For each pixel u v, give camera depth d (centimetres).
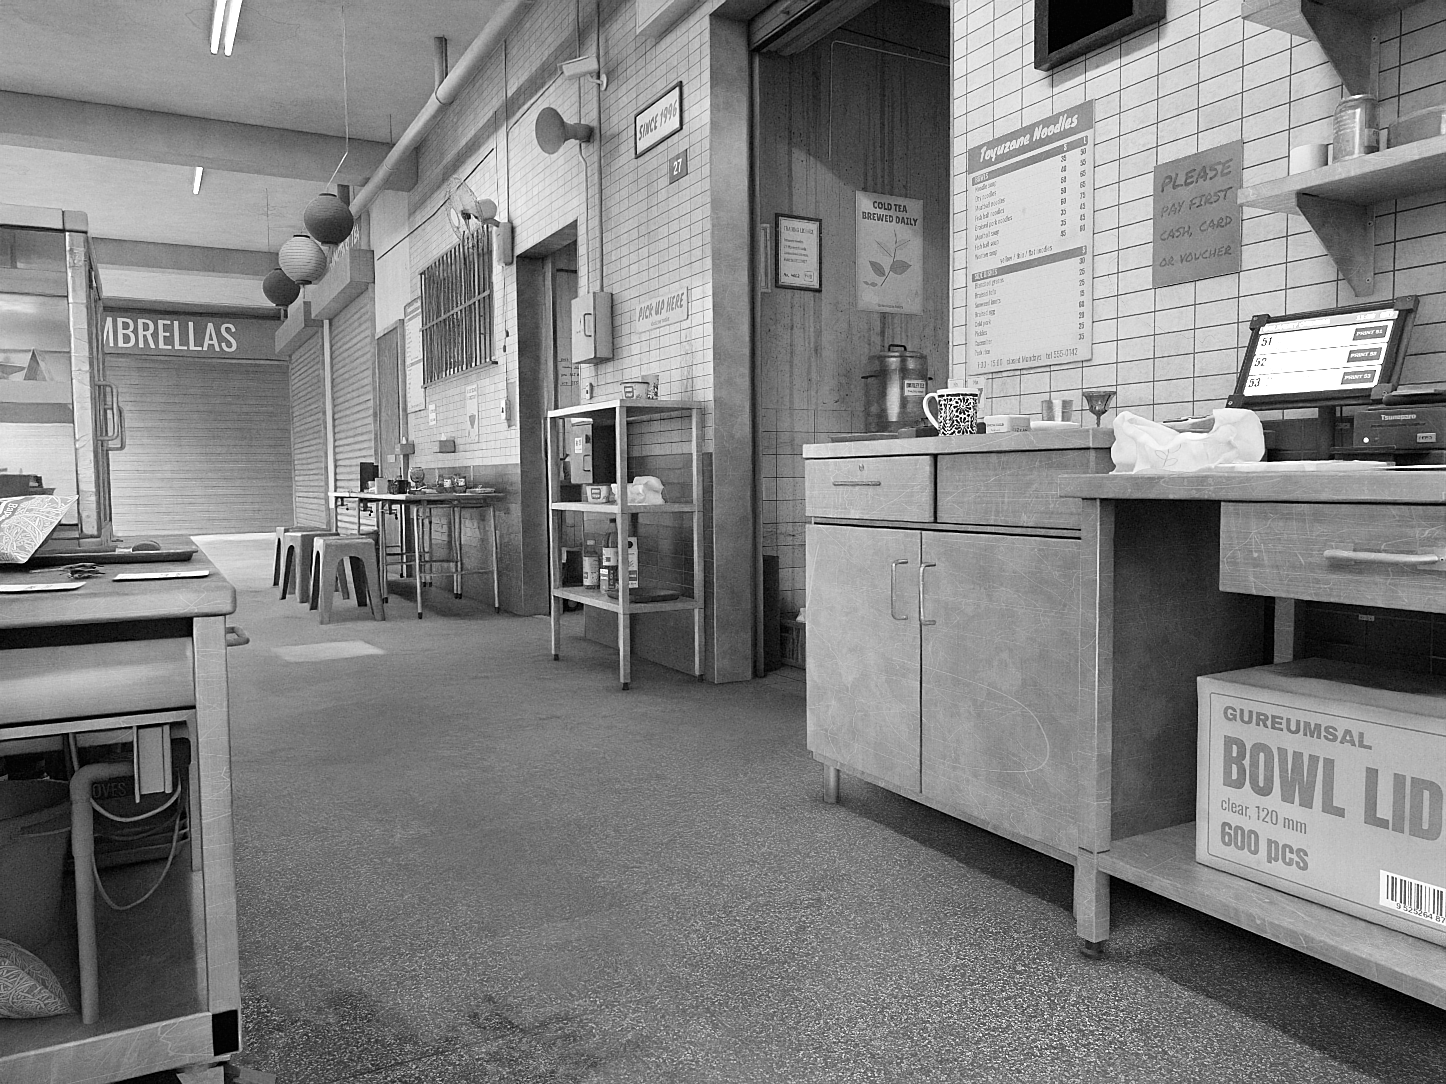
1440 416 153.0
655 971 172.2
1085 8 236.7
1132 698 189.3
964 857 222.2
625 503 397.6
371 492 736.4
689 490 427.8
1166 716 193.9
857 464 238.9
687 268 421.9
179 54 630.1
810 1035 152.0
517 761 301.7
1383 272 186.9
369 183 786.0
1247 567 145.6
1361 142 173.2
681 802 262.0
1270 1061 144.1
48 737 164.8
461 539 739.8
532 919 193.1
